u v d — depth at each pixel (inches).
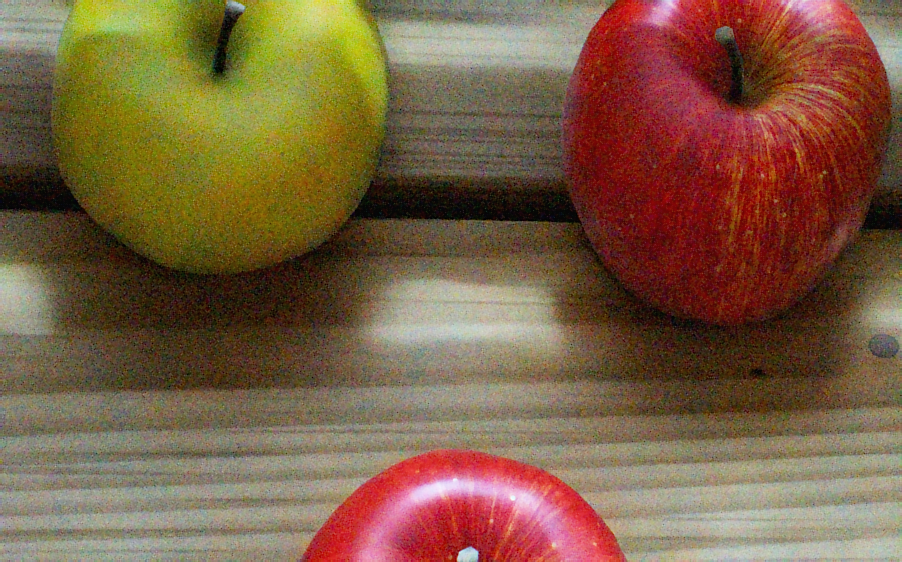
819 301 16.80
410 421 15.87
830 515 16.09
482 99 17.05
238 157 14.82
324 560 13.69
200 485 15.43
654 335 16.46
